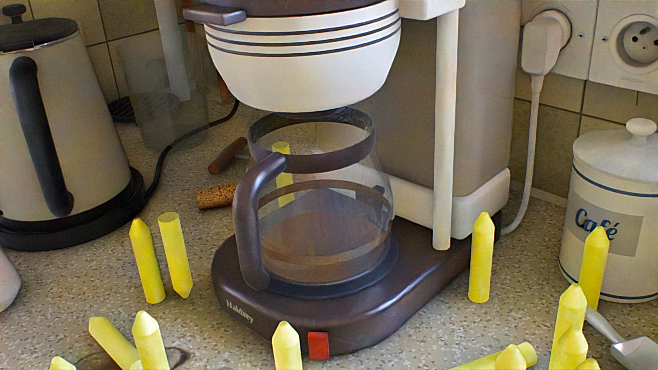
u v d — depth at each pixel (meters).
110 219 0.665
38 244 0.639
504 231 0.620
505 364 0.362
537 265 0.575
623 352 0.458
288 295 0.488
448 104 0.468
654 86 0.514
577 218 0.517
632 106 0.575
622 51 0.532
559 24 0.548
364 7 0.387
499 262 0.583
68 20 0.642
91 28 0.989
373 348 0.490
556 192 0.674
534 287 0.546
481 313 0.519
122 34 1.030
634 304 0.517
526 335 0.492
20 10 0.617
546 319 0.507
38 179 0.567
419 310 0.517
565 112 0.630
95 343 0.513
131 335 0.520
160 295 0.556
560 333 0.423
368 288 0.492
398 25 0.425
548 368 0.459
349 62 0.396
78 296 0.573
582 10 0.536
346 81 0.405
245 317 0.502
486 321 0.510
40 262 0.628
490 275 0.523
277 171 0.436
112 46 1.024
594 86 0.596
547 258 0.583
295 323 0.465
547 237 0.615
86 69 0.637
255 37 0.385
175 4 1.081
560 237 0.614
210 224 0.677
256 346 0.500
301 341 0.471
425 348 0.486
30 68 0.547
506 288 0.547
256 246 0.429
